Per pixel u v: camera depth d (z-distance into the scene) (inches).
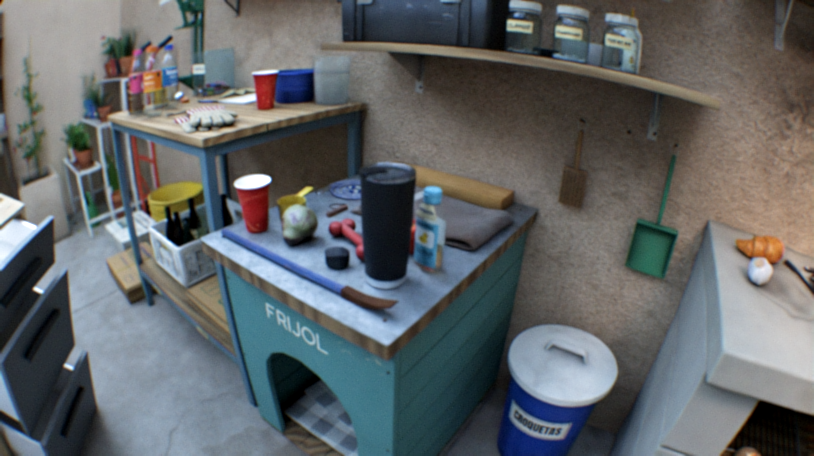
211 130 35.63
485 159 44.05
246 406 47.49
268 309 32.78
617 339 41.66
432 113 45.69
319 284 27.87
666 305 37.24
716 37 26.32
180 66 73.49
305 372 48.18
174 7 69.41
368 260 27.34
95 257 75.17
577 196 38.53
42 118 77.87
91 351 50.06
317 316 26.11
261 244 32.58
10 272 22.54
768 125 25.93
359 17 35.19
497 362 49.55
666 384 27.65
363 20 35.32
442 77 43.45
